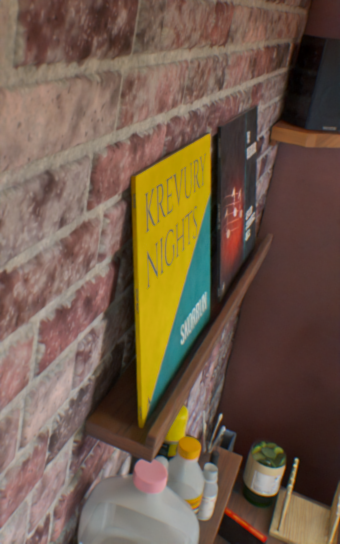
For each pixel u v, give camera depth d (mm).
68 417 698
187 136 867
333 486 2049
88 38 504
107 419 762
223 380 2099
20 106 432
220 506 1059
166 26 677
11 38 410
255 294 2005
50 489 706
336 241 1859
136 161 688
